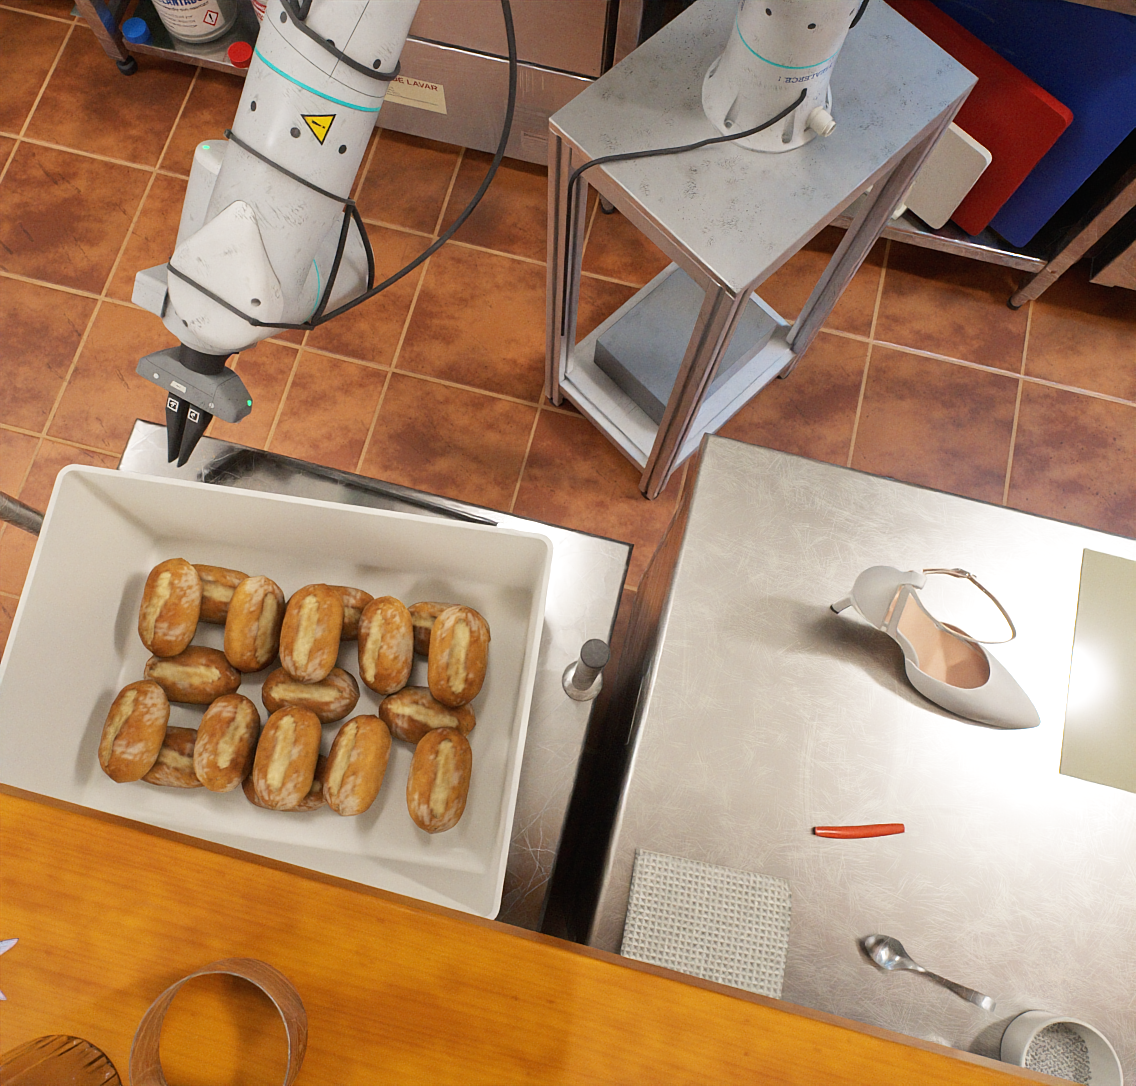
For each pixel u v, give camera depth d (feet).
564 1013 2.037
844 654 3.070
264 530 3.337
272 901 2.088
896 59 3.782
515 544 3.046
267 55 2.290
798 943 2.841
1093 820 2.944
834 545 3.166
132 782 3.370
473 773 3.394
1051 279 6.223
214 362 3.273
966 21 5.174
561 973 2.058
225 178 2.474
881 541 3.172
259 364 6.502
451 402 6.445
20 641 2.881
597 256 6.751
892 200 4.433
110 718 3.166
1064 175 5.399
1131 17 4.526
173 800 3.356
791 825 2.930
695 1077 2.008
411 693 3.331
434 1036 2.022
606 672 5.979
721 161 3.647
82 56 7.140
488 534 2.988
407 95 6.358
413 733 3.295
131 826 2.158
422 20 5.660
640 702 3.130
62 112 7.009
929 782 2.968
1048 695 3.044
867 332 6.622
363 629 3.286
